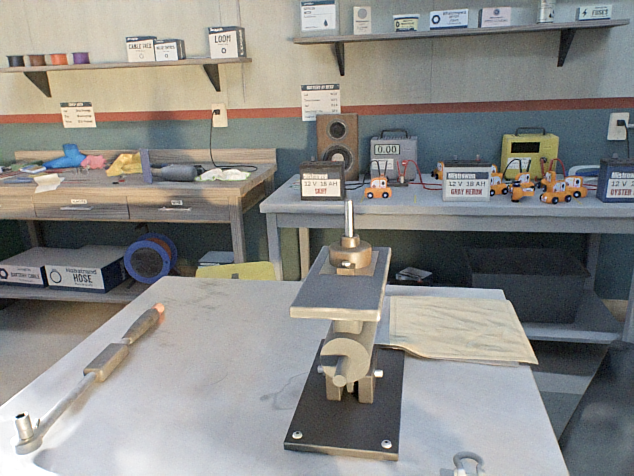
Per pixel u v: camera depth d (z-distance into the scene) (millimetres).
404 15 2296
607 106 2398
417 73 2511
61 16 2766
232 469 609
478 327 906
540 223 1997
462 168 2029
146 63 2550
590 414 1461
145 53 2601
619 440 1359
